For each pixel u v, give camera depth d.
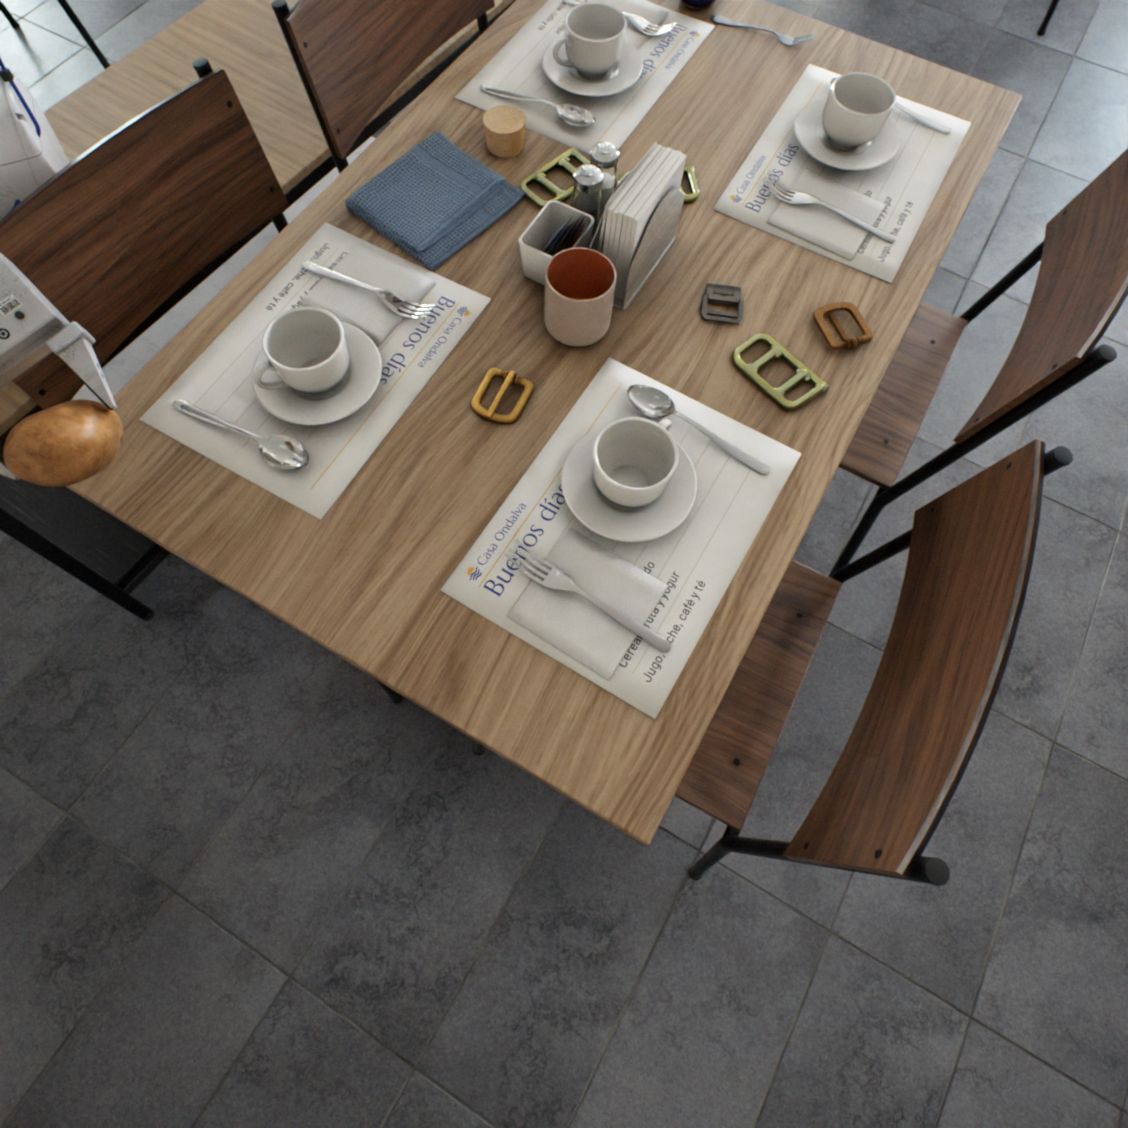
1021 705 1.459
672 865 1.327
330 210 0.931
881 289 0.899
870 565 1.012
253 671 1.451
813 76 1.056
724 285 0.885
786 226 0.933
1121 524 1.628
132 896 1.287
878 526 1.612
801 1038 1.224
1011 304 1.875
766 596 0.734
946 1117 1.185
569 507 0.746
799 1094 1.193
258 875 1.305
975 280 1.905
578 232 0.845
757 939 1.282
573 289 0.866
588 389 0.829
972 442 0.943
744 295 0.890
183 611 1.498
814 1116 1.181
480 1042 1.212
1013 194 2.035
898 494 1.097
